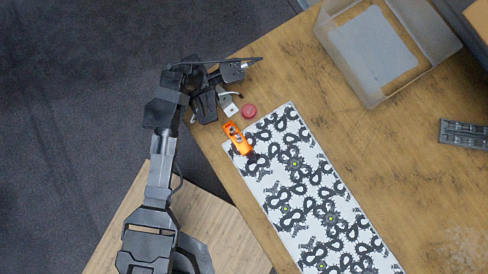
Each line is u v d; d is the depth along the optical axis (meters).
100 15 2.034
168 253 0.714
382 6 1.090
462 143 1.015
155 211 0.723
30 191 1.881
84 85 1.971
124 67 1.989
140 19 2.033
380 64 1.062
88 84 1.972
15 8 2.035
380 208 0.999
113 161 1.910
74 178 1.894
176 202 1.151
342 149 1.023
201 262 1.116
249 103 1.038
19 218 1.860
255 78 1.052
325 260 0.975
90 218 1.864
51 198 1.877
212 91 0.836
